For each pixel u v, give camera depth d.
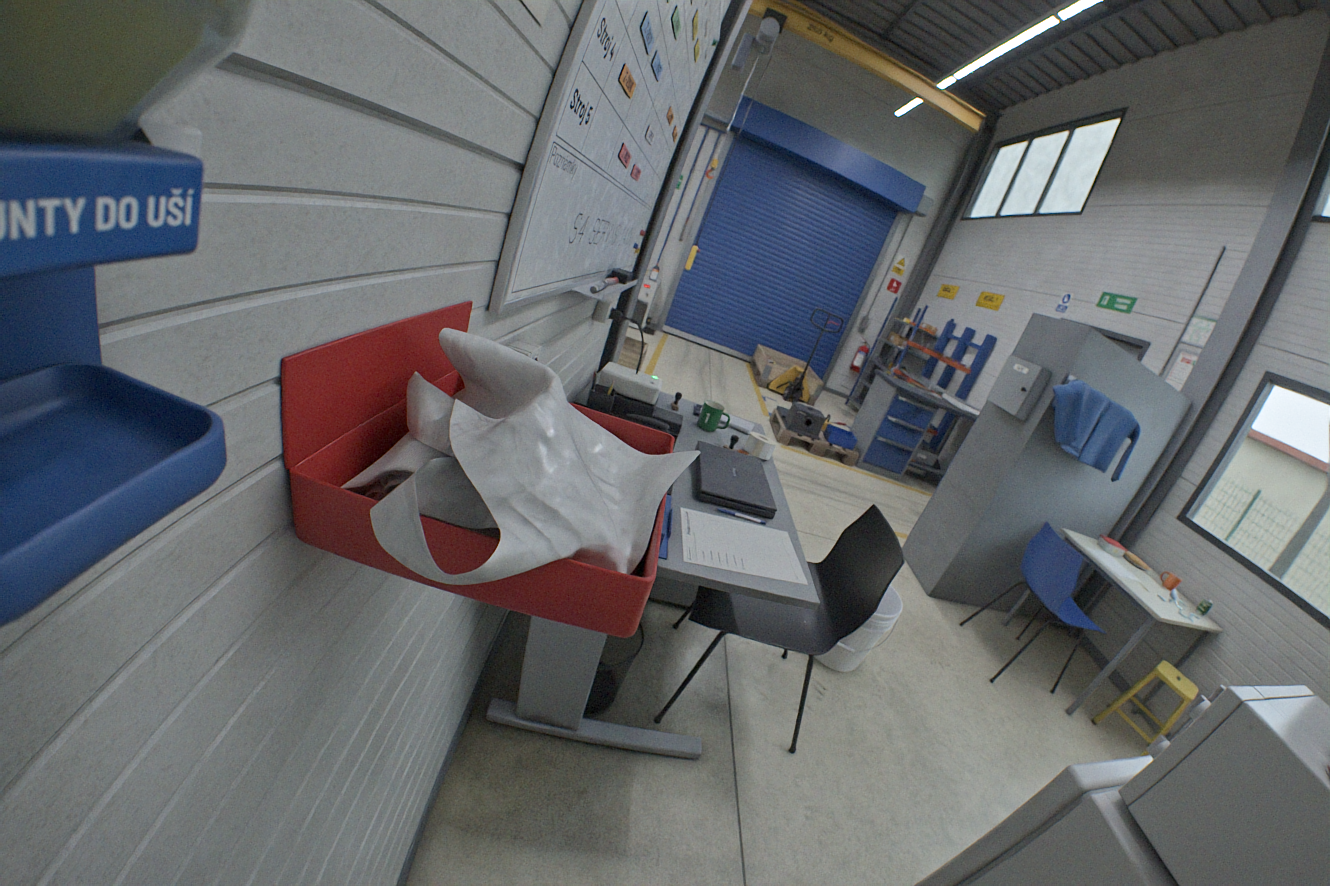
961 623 2.515
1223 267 2.483
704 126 5.593
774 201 6.066
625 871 0.896
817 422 4.176
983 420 2.707
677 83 1.083
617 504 0.476
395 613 0.521
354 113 0.218
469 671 1.008
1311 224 1.903
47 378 0.084
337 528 0.289
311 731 0.342
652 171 1.291
